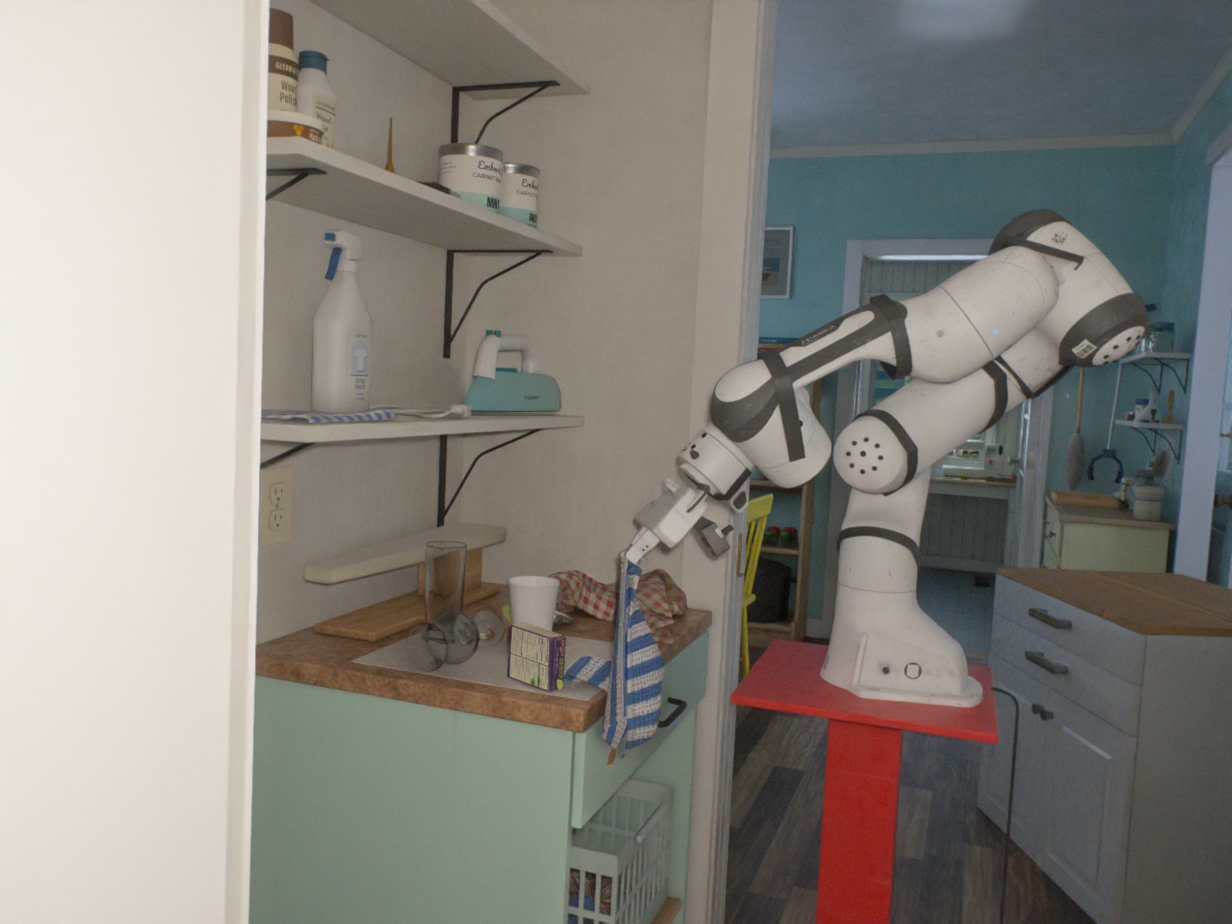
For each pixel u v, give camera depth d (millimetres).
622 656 1270
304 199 1407
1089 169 4808
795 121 4765
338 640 1501
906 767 3545
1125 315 1160
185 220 427
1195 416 3865
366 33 1597
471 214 1481
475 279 1975
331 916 1393
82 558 390
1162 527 3960
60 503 379
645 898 1840
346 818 1376
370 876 1367
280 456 1232
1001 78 3996
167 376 424
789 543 5175
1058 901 2647
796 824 3033
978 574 7567
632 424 1878
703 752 1847
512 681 1336
